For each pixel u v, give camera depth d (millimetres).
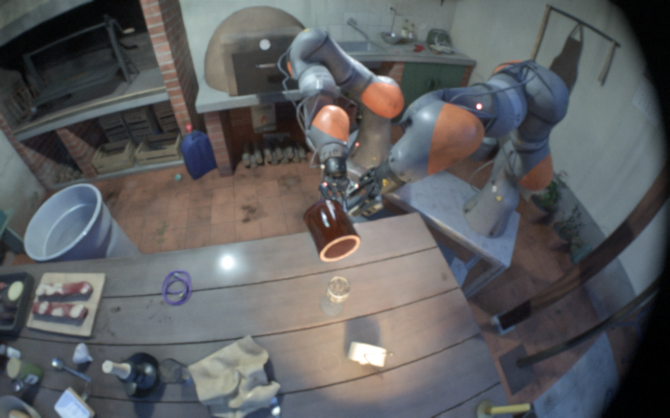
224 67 1600
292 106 2866
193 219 2006
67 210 1380
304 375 627
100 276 839
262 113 2643
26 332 668
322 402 572
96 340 687
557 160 1504
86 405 508
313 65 883
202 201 2138
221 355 658
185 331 725
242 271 867
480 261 1570
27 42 1683
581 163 1258
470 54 2268
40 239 1185
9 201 1792
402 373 601
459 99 470
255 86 1728
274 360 661
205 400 537
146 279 852
